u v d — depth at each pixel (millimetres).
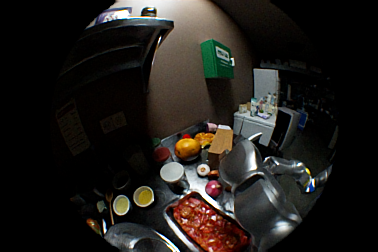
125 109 374
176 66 493
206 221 138
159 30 135
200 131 723
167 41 377
